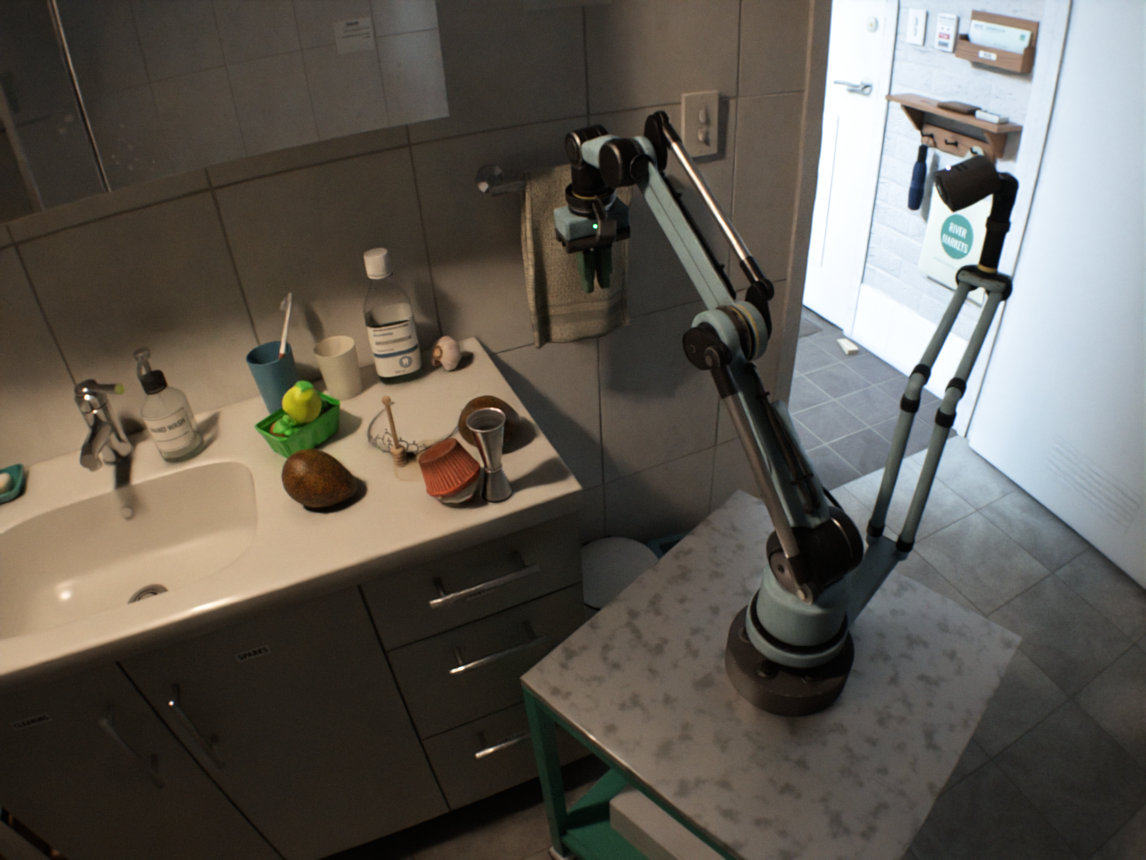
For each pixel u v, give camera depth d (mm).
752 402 732
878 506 870
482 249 1178
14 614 876
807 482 722
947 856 1220
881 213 2491
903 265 2471
